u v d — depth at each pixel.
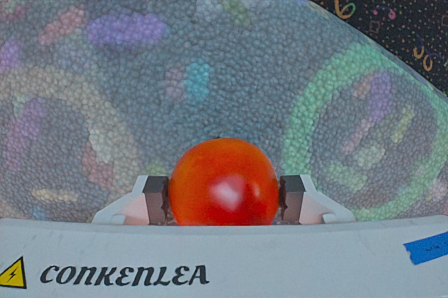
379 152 0.178
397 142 0.176
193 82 0.155
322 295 0.078
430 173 0.187
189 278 0.085
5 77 0.146
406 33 1.008
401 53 1.038
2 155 0.163
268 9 0.145
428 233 0.096
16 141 0.161
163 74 0.153
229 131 0.167
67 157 0.167
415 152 0.180
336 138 0.172
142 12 0.140
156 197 0.138
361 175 0.183
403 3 0.964
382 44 1.023
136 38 0.145
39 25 0.138
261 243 0.097
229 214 0.127
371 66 0.159
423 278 0.080
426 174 0.187
